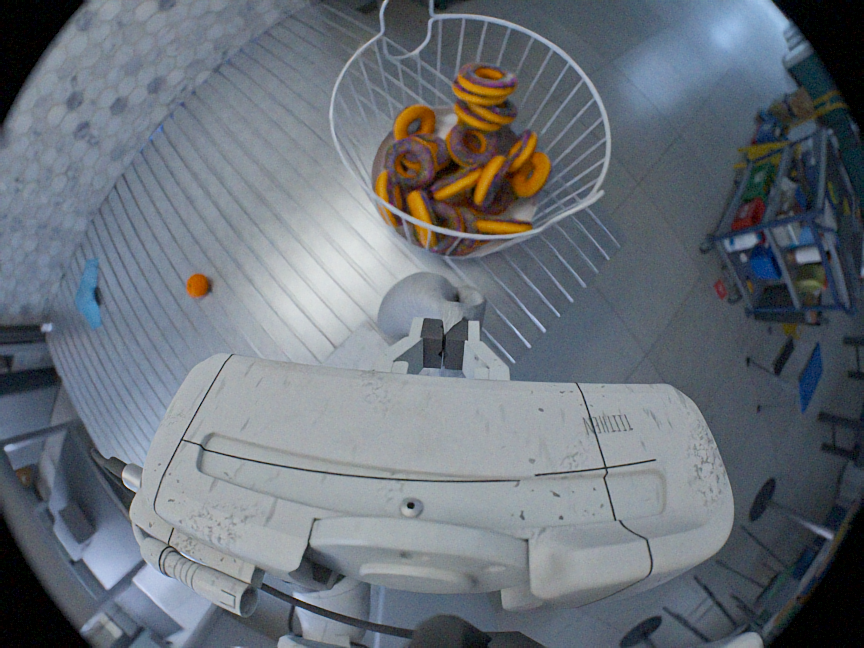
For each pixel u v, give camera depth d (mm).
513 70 1509
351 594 313
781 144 1159
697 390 1559
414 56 706
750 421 1589
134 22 318
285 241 697
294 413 100
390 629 92
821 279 816
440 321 156
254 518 69
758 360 1588
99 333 671
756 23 1678
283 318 709
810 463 1666
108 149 557
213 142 698
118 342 676
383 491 83
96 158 536
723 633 1665
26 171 311
